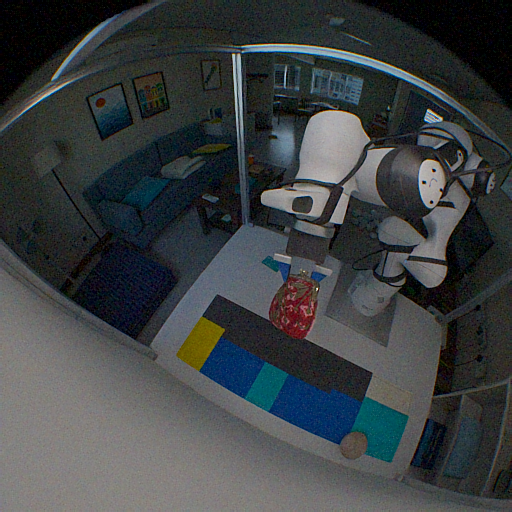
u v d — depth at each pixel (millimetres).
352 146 181
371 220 2105
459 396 644
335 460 531
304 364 675
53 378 109
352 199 2279
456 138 122
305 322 303
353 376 651
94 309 1418
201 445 215
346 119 159
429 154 126
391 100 2660
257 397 632
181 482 112
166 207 1750
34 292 213
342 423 585
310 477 274
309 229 262
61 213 1253
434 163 127
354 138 175
